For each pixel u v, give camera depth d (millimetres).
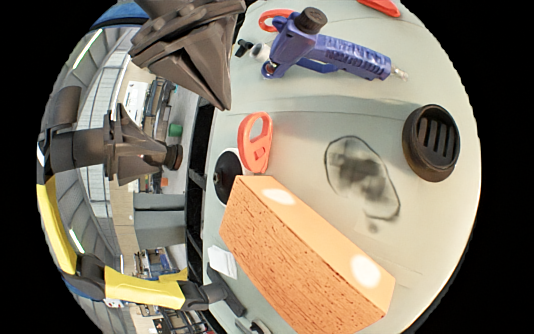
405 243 109
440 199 82
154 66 71
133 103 4708
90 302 1128
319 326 110
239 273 333
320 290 120
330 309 107
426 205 96
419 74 86
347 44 107
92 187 4280
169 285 279
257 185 215
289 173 240
